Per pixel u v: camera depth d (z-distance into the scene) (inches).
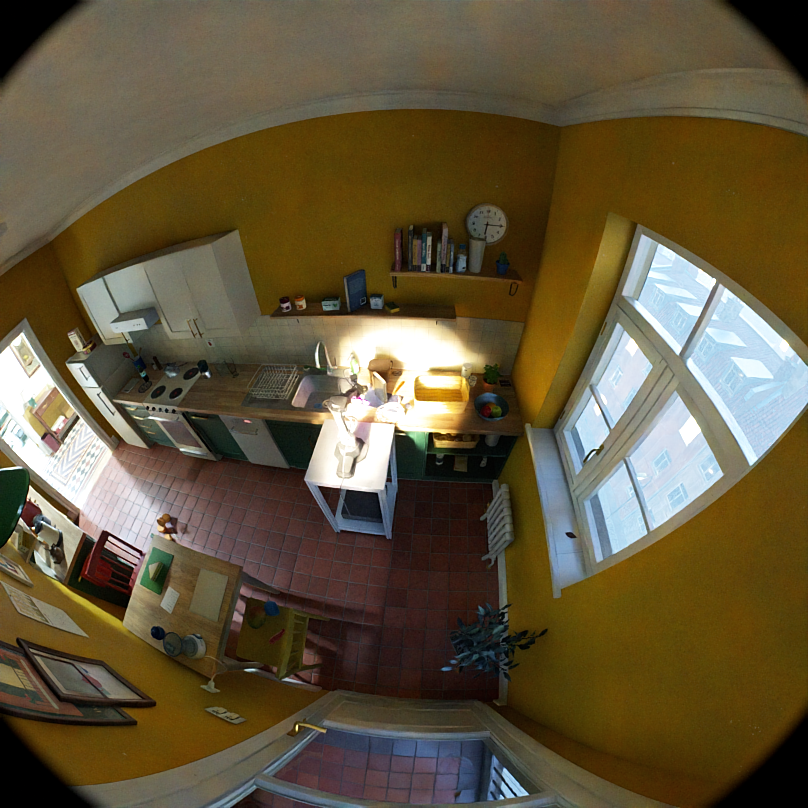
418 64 24.46
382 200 58.00
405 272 63.30
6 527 10.63
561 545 48.00
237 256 65.62
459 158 49.47
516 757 18.84
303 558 82.91
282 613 56.34
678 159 15.86
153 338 91.32
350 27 13.27
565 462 59.67
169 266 57.83
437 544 86.98
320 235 64.83
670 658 13.89
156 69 9.39
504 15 9.80
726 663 7.32
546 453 63.85
